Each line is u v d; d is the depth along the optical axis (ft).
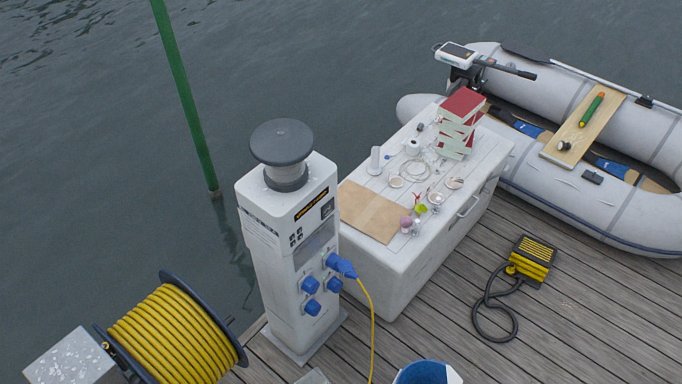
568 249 9.100
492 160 7.999
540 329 8.094
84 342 4.519
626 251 9.066
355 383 7.543
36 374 4.332
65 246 10.970
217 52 15.735
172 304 5.202
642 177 10.147
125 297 10.153
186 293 5.295
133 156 12.764
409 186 7.634
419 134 8.399
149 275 10.486
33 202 11.787
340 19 16.968
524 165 9.141
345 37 16.258
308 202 5.401
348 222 7.164
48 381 4.292
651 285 8.612
